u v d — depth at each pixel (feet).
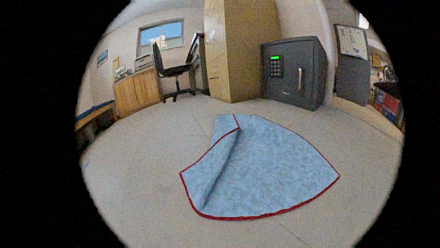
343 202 0.220
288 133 0.910
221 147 0.687
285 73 1.677
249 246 0.194
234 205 0.381
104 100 1.906
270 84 2.113
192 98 3.419
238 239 0.230
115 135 1.132
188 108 2.105
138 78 3.034
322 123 1.065
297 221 0.260
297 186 0.426
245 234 0.252
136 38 2.014
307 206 0.313
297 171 0.516
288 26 1.672
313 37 0.848
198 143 0.884
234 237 0.239
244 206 0.374
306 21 1.157
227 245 0.200
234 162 0.647
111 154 0.553
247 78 2.061
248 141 0.850
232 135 0.782
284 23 1.692
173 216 0.288
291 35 1.800
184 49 4.916
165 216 0.271
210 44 1.952
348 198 0.217
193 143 0.885
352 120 1.070
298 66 1.382
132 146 0.804
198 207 0.341
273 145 0.753
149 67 3.183
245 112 1.543
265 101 2.121
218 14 1.188
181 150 0.791
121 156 0.591
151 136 1.036
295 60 1.371
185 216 0.308
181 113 1.814
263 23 1.586
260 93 2.466
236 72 1.851
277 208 0.341
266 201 0.386
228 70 1.737
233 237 0.239
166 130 1.171
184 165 0.635
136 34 1.795
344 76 2.876
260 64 2.102
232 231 0.267
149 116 2.040
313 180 0.428
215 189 0.465
